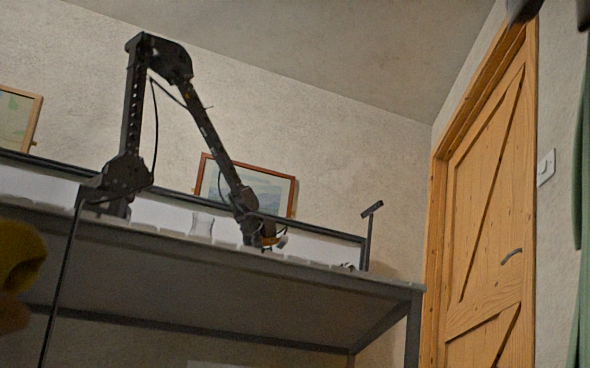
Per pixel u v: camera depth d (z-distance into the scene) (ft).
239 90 7.249
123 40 6.697
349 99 7.990
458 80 7.311
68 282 4.429
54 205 2.979
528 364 4.025
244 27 6.718
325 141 7.677
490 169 6.212
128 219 3.382
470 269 6.592
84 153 6.251
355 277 3.828
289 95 7.565
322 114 7.740
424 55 7.017
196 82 7.007
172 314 5.431
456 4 6.176
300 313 5.051
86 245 3.483
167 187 6.589
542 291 4.041
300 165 7.432
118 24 6.708
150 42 3.479
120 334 6.054
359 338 6.123
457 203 7.556
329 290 4.205
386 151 8.101
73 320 5.878
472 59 6.752
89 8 6.559
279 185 7.204
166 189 6.149
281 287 4.201
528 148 4.538
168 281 4.221
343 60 7.199
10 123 5.948
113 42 6.639
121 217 3.236
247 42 6.972
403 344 7.601
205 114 3.990
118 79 6.580
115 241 3.123
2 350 5.547
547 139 4.289
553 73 4.333
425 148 8.434
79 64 6.415
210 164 6.847
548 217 4.097
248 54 7.192
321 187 7.509
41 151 6.058
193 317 5.516
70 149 6.194
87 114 6.347
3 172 5.493
